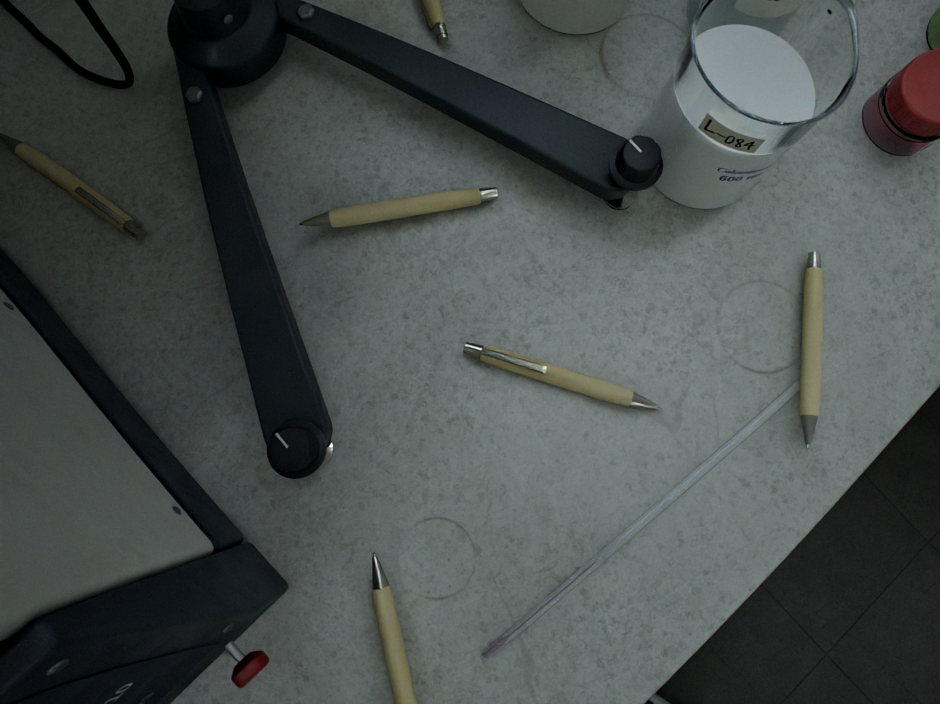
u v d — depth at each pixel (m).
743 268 0.436
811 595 1.265
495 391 0.421
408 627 0.397
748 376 0.424
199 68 0.414
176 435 0.414
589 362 0.425
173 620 0.253
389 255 0.435
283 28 0.433
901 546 1.281
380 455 0.414
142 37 0.461
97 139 0.447
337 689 0.391
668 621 0.399
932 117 0.406
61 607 0.209
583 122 0.411
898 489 1.300
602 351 0.426
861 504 1.295
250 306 0.390
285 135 0.448
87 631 0.205
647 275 0.435
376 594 0.383
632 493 0.411
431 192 0.443
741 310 0.431
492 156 0.447
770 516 0.410
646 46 0.462
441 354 0.425
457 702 0.390
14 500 0.226
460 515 0.408
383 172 0.445
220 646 0.323
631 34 0.464
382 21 0.464
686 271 0.435
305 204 0.440
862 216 0.443
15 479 0.236
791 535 0.408
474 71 0.417
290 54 0.459
